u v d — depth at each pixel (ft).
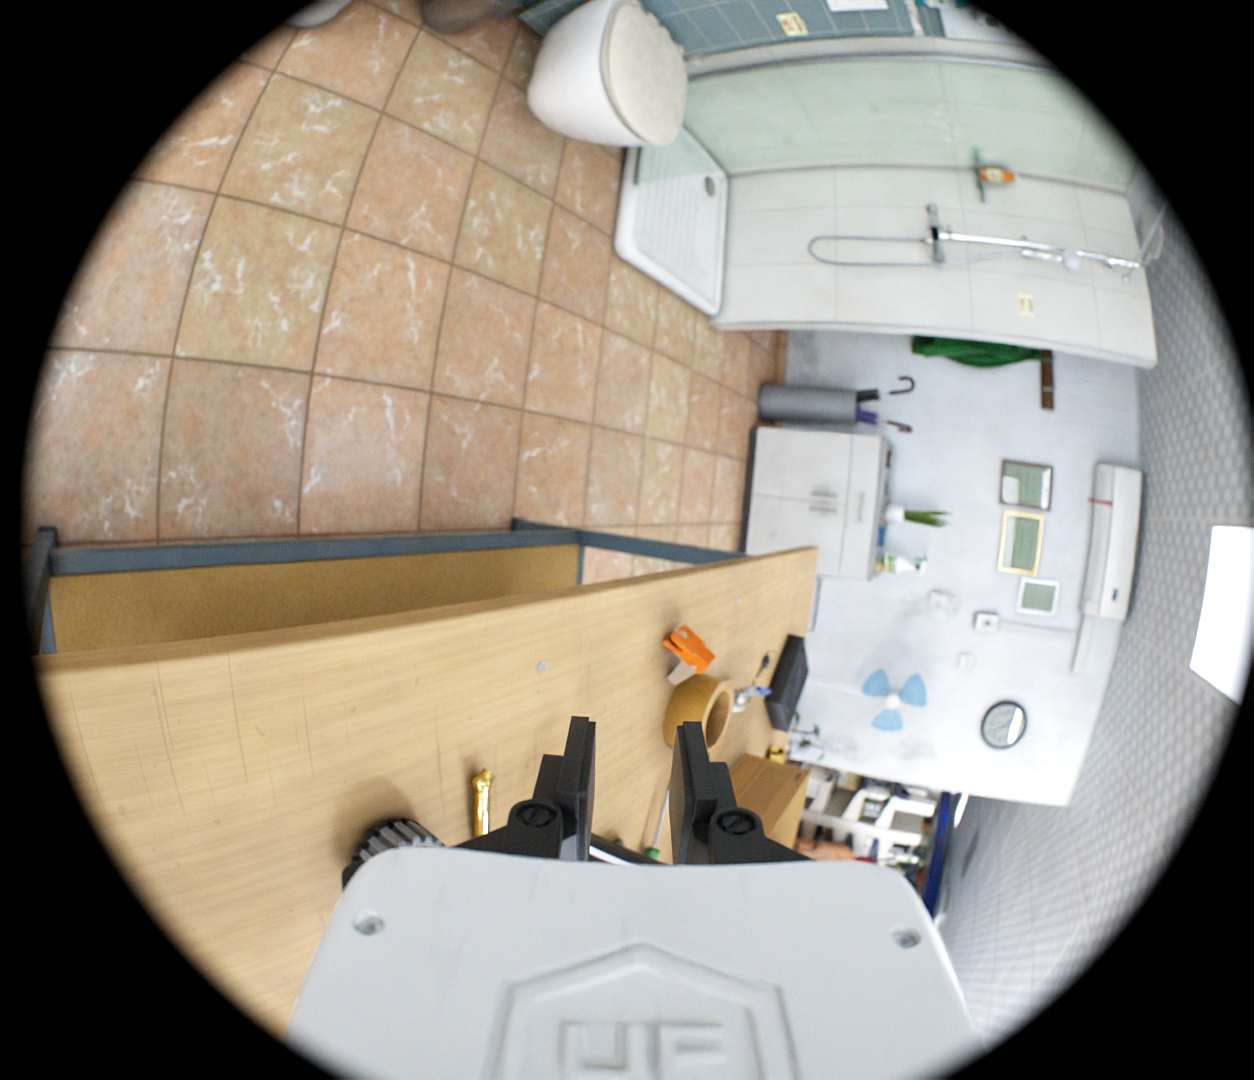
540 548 4.434
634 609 1.870
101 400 1.926
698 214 7.295
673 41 3.741
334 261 3.201
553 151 4.796
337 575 2.894
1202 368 4.157
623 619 1.819
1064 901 5.710
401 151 3.369
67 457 1.765
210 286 2.427
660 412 7.305
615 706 1.844
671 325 7.265
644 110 3.550
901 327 6.757
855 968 0.191
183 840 0.611
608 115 3.512
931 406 9.386
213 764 0.697
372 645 1.016
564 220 5.166
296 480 3.301
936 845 21.089
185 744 0.650
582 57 3.248
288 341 3.049
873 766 10.026
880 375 9.867
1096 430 7.623
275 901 0.769
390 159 3.312
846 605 10.372
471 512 4.789
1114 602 7.049
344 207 3.125
